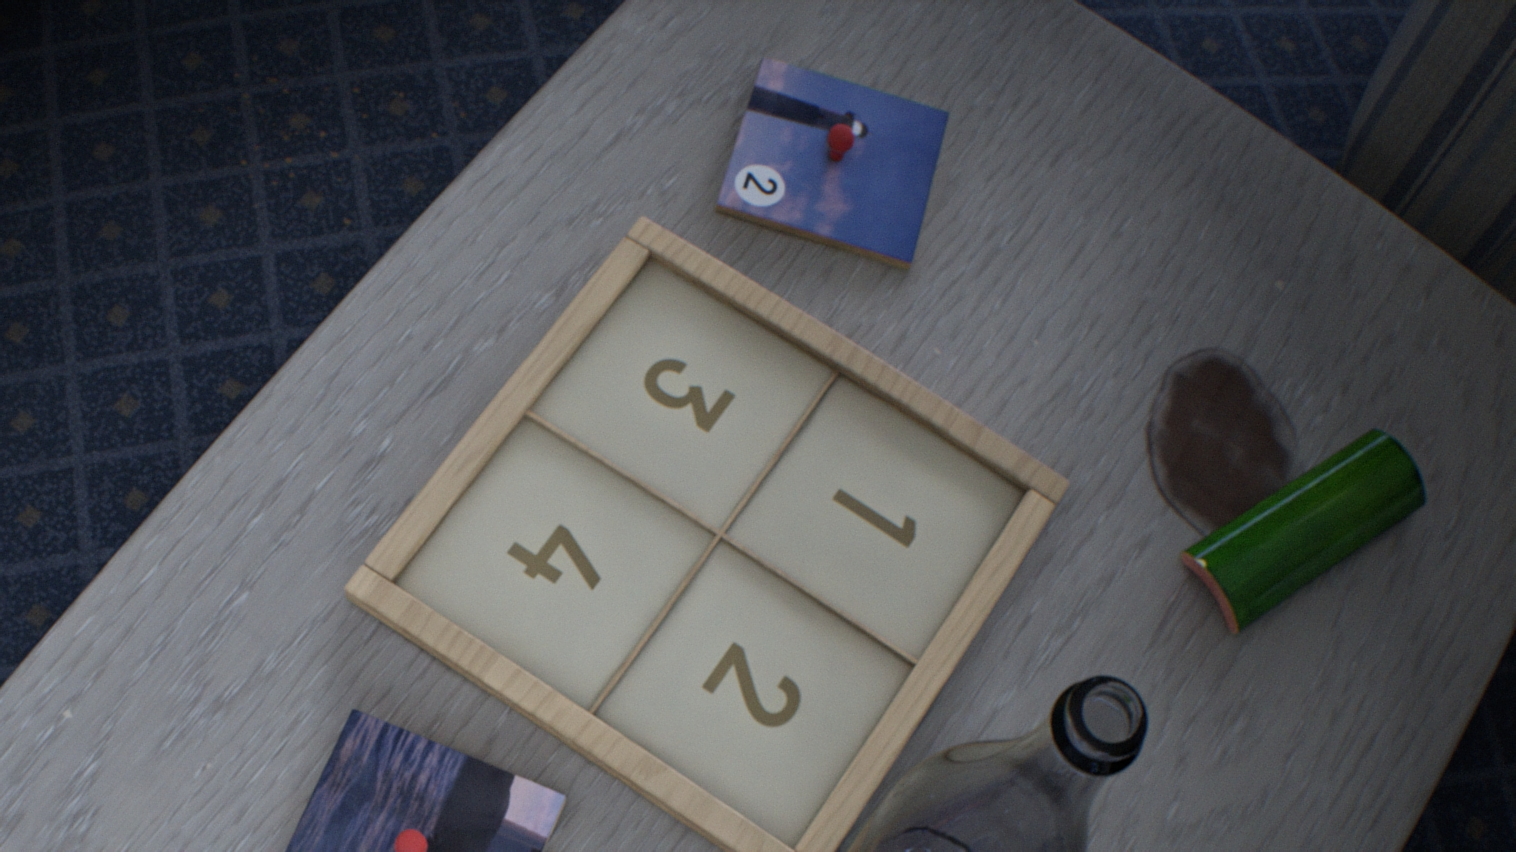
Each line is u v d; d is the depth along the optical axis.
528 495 0.933
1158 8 1.540
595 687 0.905
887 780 0.892
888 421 0.937
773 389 0.944
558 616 0.915
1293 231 0.968
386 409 0.955
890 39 1.009
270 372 1.465
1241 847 0.875
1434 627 0.901
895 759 0.895
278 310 1.480
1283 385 0.941
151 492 1.441
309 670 0.919
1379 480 0.903
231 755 0.909
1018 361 0.950
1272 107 1.508
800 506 0.926
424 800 0.890
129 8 1.572
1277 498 0.909
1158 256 0.965
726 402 0.943
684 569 0.919
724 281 0.953
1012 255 0.967
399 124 1.525
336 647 0.921
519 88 1.530
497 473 0.937
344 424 0.953
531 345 0.961
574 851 0.889
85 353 1.477
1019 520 0.911
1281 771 0.884
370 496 0.942
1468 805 1.331
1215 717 0.893
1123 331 0.953
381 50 1.547
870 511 0.924
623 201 0.983
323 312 1.478
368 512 0.940
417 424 0.952
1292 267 0.961
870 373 0.936
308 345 0.967
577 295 0.955
